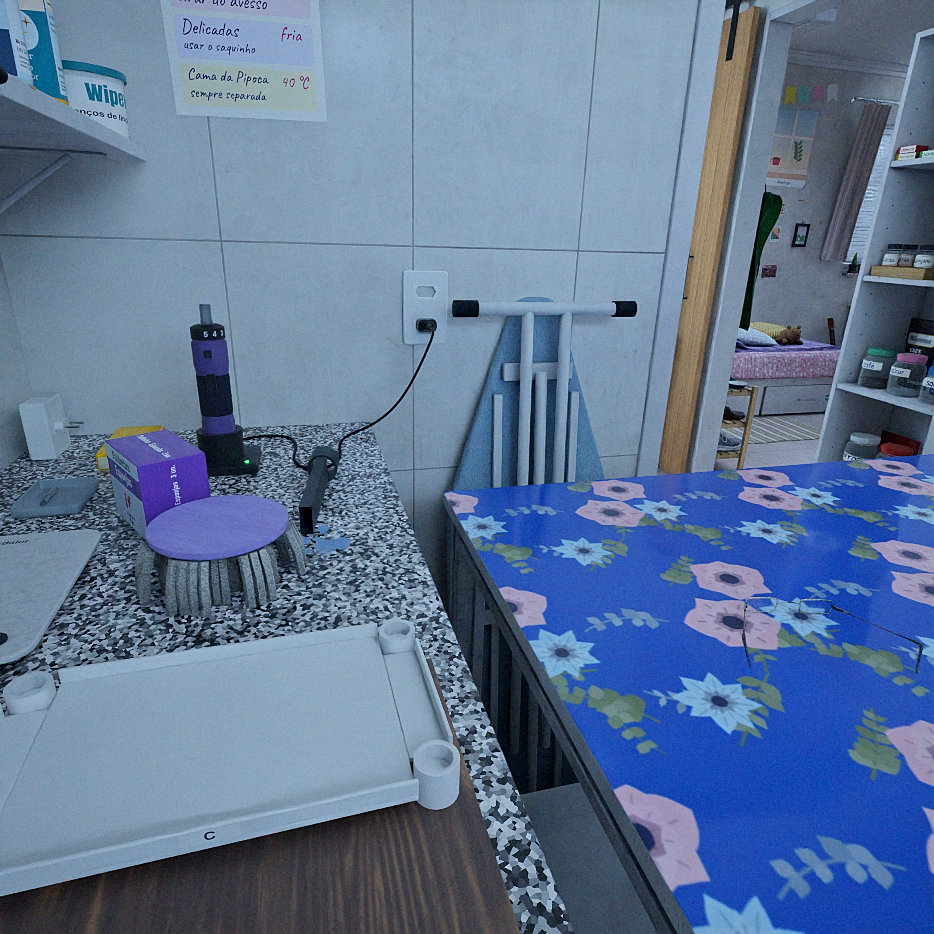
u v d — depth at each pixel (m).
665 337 1.205
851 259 5.663
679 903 0.357
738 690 0.528
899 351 2.059
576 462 1.195
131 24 0.835
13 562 0.584
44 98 0.503
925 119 1.785
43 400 0.873
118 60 0.844
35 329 0.929
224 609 0.554
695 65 1.041
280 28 0.879
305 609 0.558
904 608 0.656
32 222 0.882
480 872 0.332
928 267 1.755
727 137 2.784
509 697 1.290
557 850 1.062
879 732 0.487
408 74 0.942
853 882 0.372
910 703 0.519
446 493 0.907
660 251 1.150
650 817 0.409
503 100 0.990
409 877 0.328
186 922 0.304
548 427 1.161
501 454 1.137
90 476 0.833
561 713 0.514
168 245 0.936
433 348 1.100
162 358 0.989
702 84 1.055
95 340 0.955
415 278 1.041
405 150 0.977
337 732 0.401
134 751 0.382
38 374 0.950
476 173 1.017
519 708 1.260
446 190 1.014
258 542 0.558
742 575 0.711
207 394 0.829
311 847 0.342
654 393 1.243
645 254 1.145
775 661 0.566
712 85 1.060
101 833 0.330
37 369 0.948
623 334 1.189
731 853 0.387
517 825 0.361
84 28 0.823
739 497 0.928
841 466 1.073
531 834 0.356
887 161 1.810
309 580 0.605
